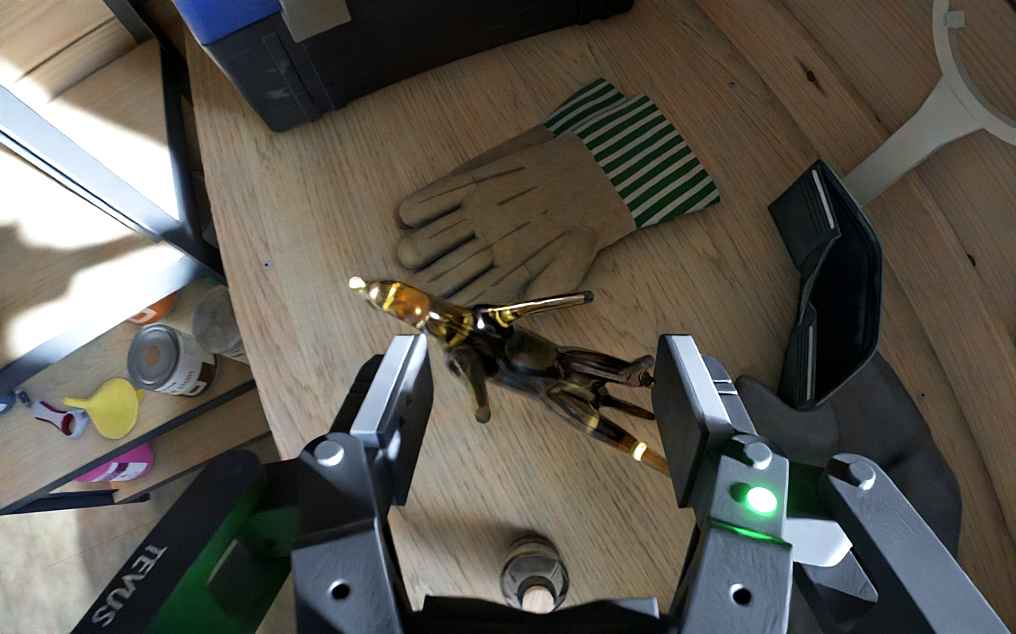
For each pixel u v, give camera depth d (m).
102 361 0.734
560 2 0.382
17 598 1.033
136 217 0.306
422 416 0.113
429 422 0.331
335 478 0.073
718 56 0.417
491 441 0.328
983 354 0.297
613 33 0.420
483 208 0.342
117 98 0.429
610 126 0.362
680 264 0.361
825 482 0.070
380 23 0.325
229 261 0.358
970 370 0.314
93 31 0.406
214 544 0.062
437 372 0.339
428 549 0.310
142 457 1.009
